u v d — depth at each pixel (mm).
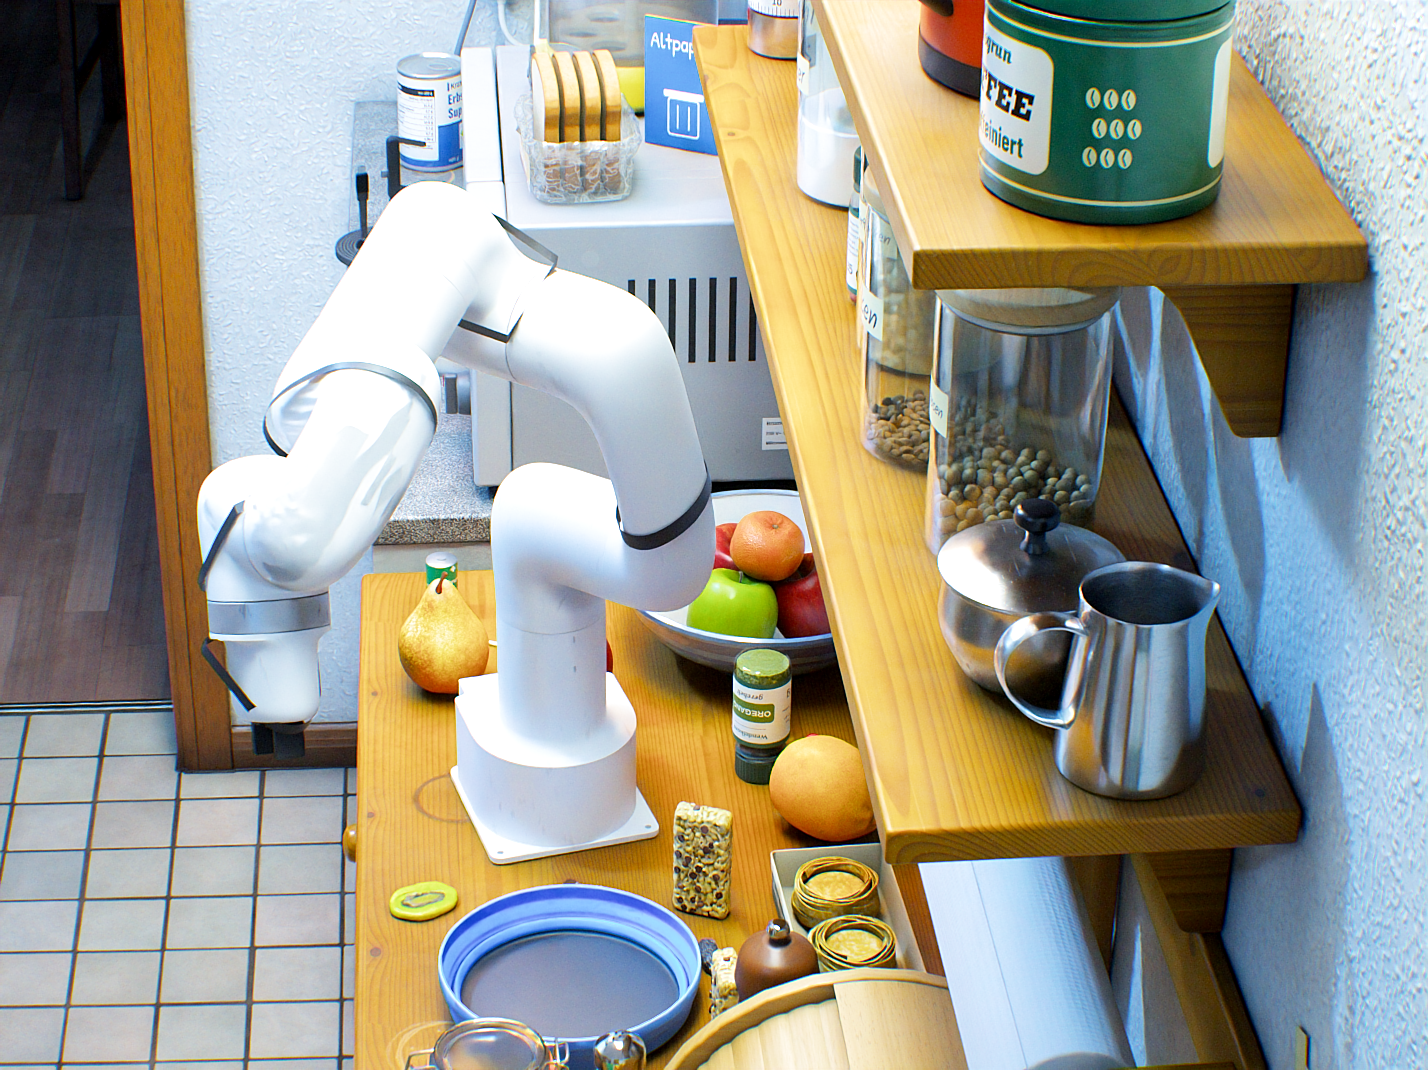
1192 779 1463
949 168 1372
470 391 2872
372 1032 2099
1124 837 1445
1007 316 1558
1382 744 1325
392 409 1899
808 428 1791
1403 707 1293
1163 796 1455
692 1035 2101
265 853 3789
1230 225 1321
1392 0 1269
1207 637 1587
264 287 3651
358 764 2398
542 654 2235
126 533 4497
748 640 2404
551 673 2242
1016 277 1303
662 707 2470
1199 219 1326
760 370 2639
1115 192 1308
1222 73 1310
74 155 5556
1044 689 1518
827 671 2520
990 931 1659
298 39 3508
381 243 1978
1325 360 1398
